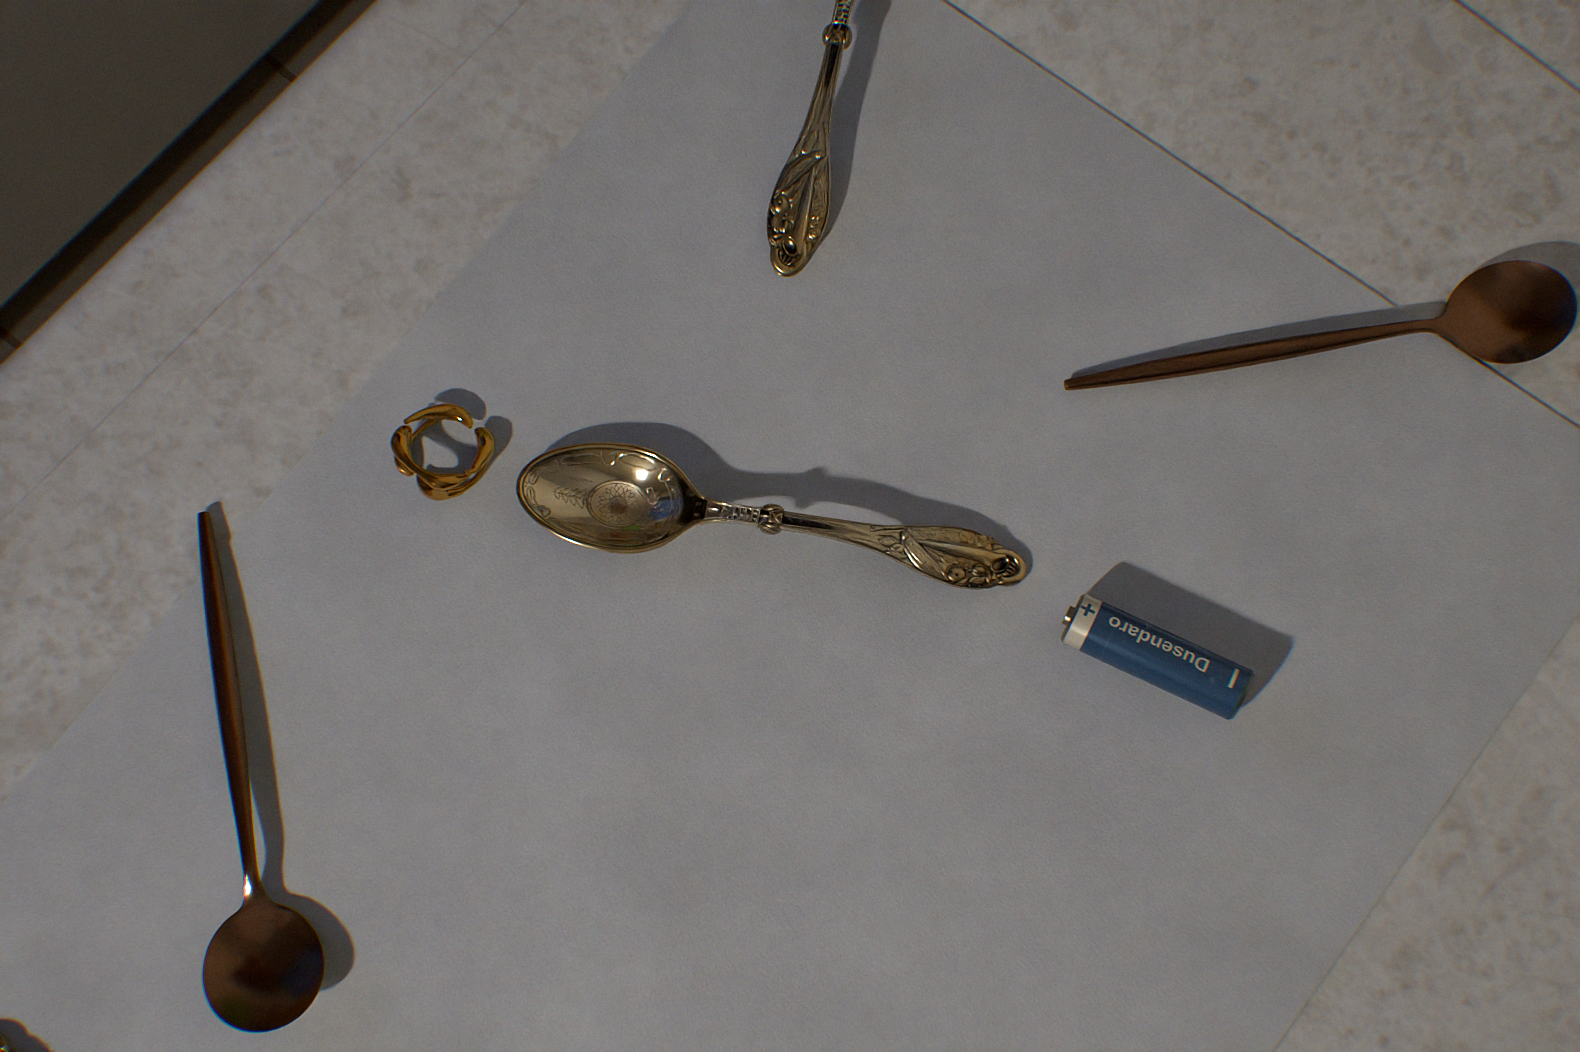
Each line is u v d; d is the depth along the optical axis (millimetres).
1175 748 720
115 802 706
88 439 733
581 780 712
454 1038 693
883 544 721
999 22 777
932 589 730
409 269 750
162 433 734
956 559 726
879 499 736
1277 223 763
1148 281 756
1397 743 723
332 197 755
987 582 726
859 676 722
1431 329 749
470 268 750
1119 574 733
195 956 696
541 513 725
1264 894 711
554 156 760
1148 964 704
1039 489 738
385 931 699
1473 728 725
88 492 729
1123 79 774
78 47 1474
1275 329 754
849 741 717
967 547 726
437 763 712
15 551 724
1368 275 760
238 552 725
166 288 747
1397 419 748
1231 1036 700
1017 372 747
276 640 719
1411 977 707
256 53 1654
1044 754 718
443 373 741
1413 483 743
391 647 720
